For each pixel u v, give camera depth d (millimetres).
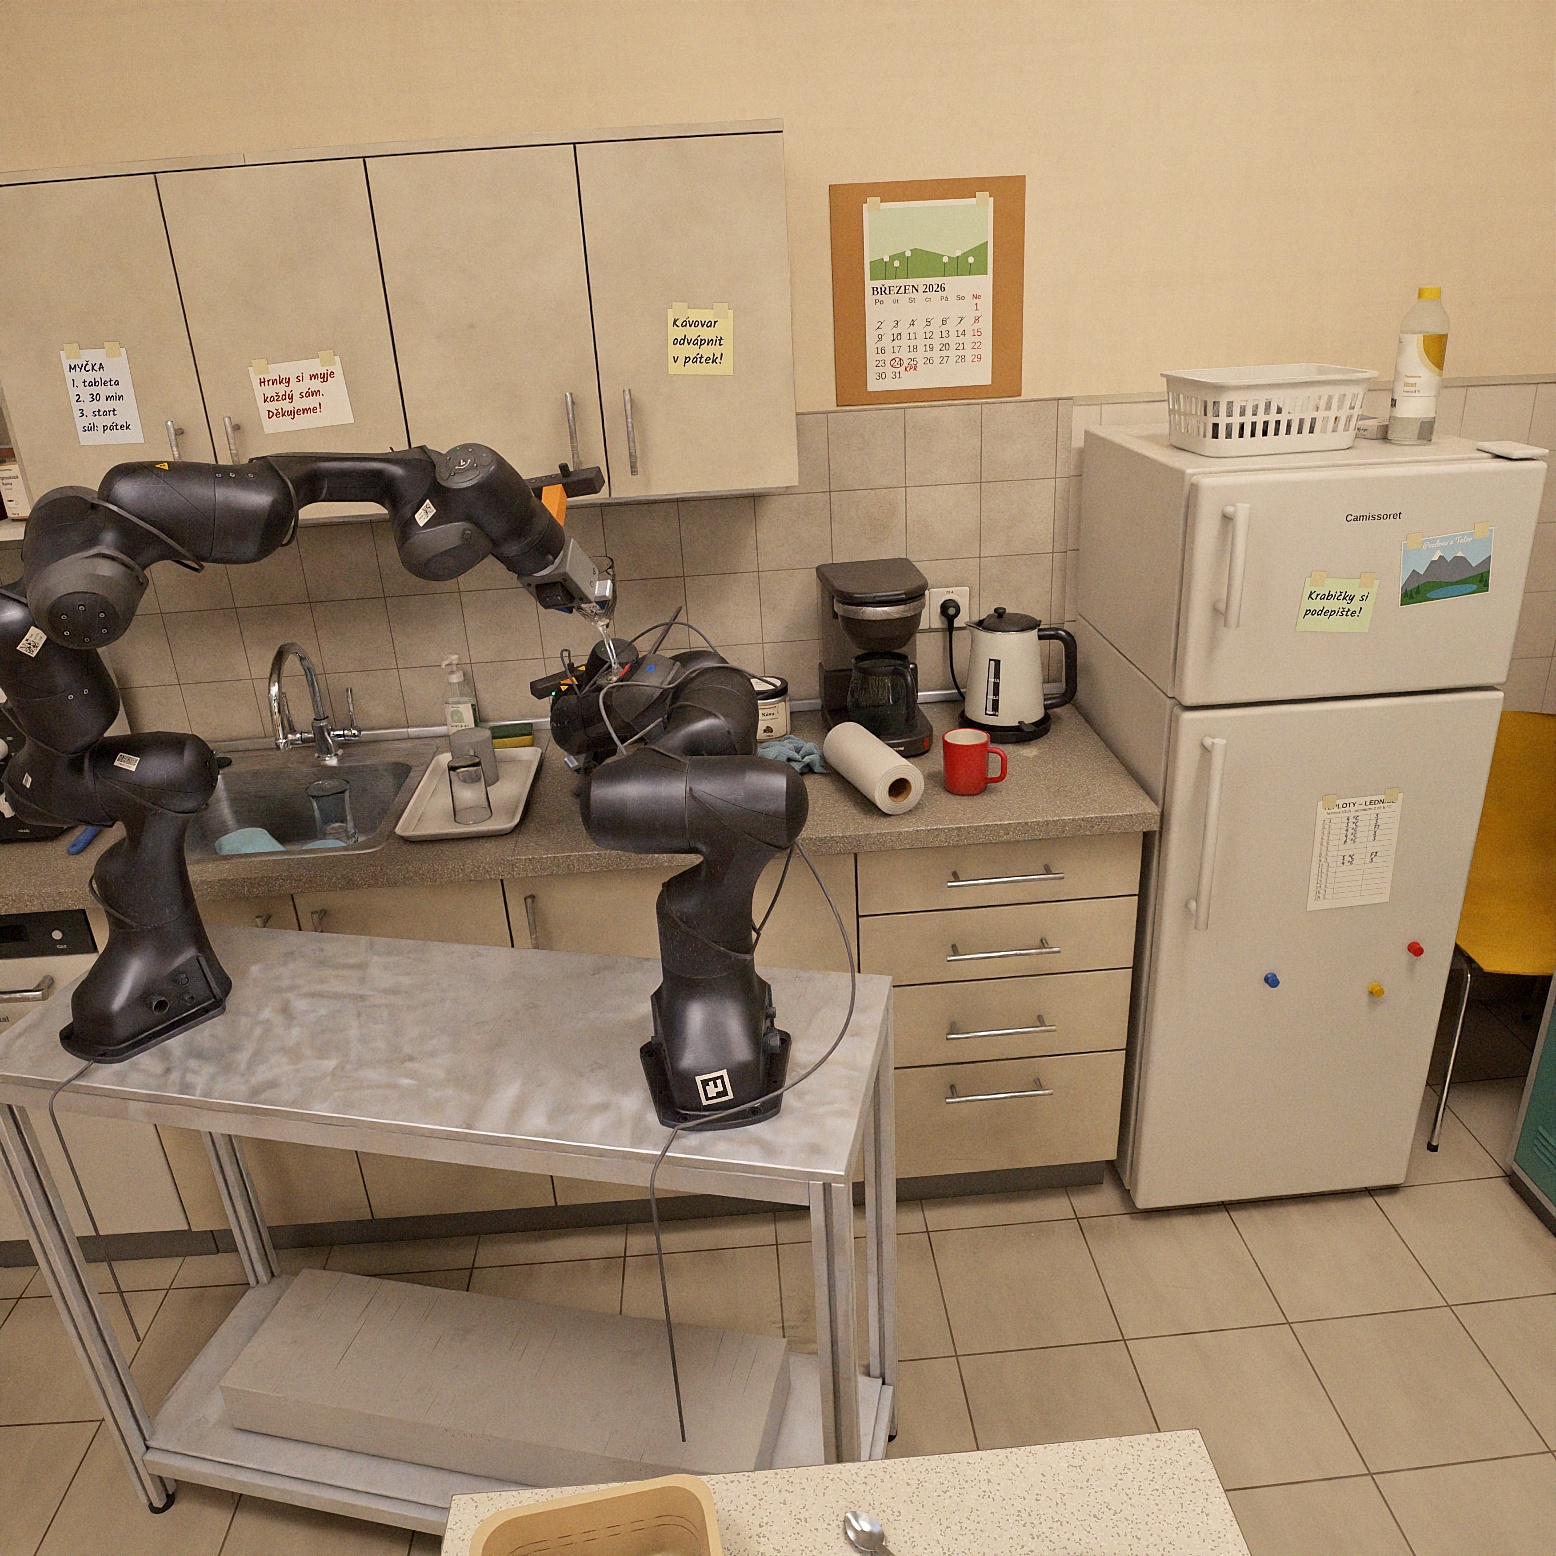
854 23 2046
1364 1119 2266
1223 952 2094
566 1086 1431
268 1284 2119
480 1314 1910
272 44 2005
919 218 2173
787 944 2101
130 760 1474
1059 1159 2331
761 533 2380
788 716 2377
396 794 2400
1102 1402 1982
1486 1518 1749
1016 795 2077
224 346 1881
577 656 2459
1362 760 1960
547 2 2006
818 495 2357
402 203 1816
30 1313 2267
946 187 2155
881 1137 1681
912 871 2057
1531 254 2258
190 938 1594
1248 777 1960
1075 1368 2047
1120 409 2335
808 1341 2132
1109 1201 2407
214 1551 1811
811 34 2049
